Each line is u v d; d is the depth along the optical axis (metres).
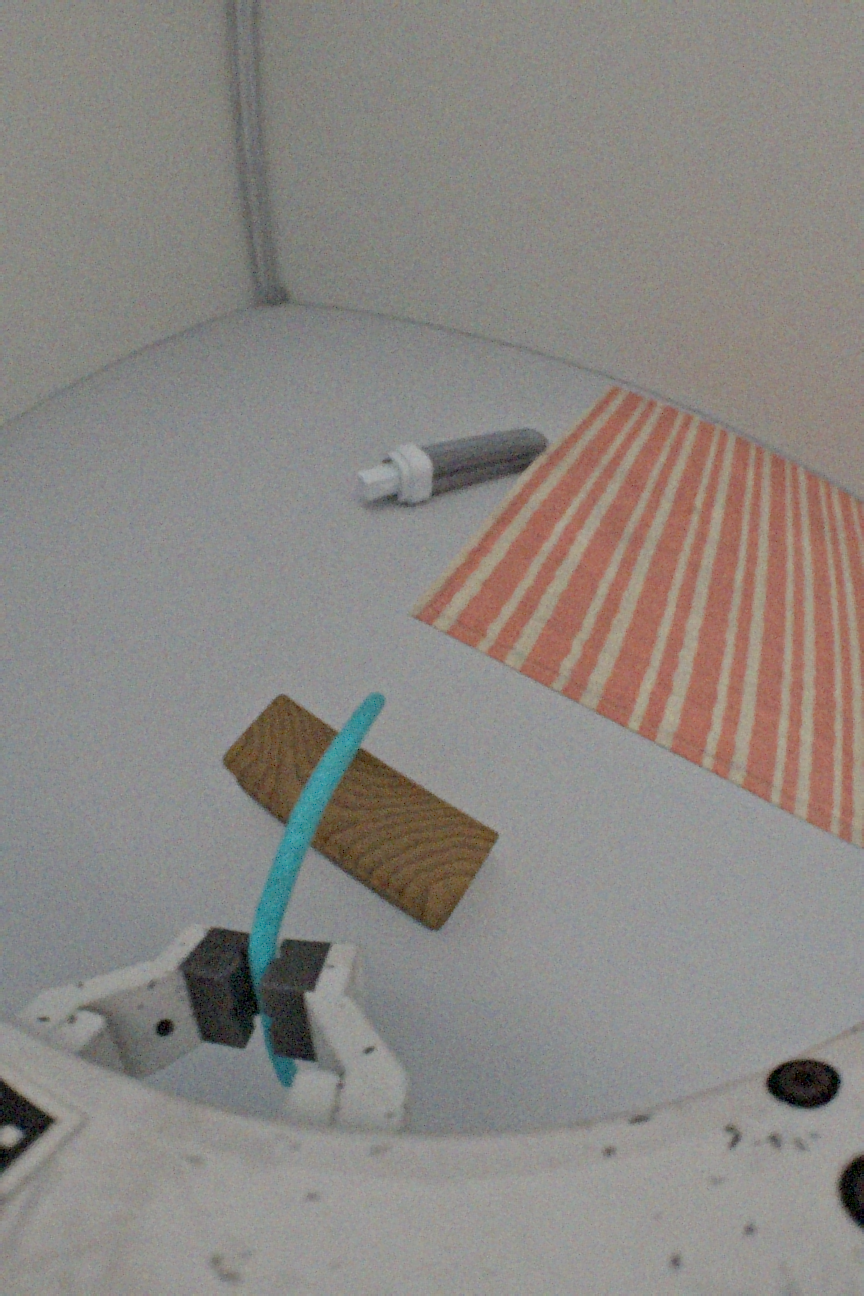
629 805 0.186
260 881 0.163
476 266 0.474
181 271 0.539
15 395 0.435
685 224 0.311
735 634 0.245
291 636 0.238
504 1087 0.116
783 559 0.291
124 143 0.328
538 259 0.427
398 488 0.295
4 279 0.329
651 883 0.164
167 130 0.358
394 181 0.435
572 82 0.251
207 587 0.258
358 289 0.591
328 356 0.489
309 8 0.252
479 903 0.161
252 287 0.659
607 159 0.302
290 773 0.156
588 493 0.323
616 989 0.138
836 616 0.258
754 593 0.267
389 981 0.142
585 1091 0.112
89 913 0.143
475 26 0.232
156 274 0.510
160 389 0.452
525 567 0.272
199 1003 0.057
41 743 0.189
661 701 0.217
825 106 0.141
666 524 0.306
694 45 0.162
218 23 0.261
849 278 0.243
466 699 0.218
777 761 0.194
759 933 0.145
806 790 0.183
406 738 0.205
